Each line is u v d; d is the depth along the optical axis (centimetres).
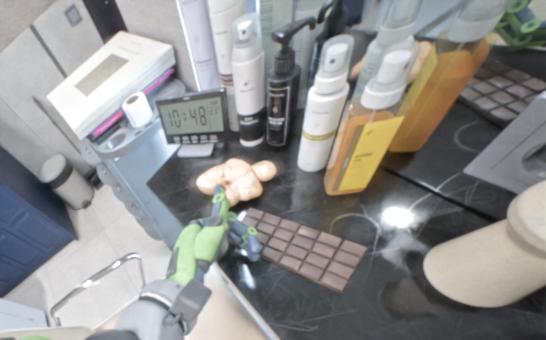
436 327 21.6
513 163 17.6
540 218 13.4
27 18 126.0
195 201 42.4
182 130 45.8
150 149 81.3
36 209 149.6
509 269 16.3
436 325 21.7
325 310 26.7
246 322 61.5
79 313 155.1
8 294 199.3
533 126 15.6
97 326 83.0
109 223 179.1
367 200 29.5
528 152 16.7
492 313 20.2
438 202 25.7
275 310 29.2
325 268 28.1
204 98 38.5
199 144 46.8
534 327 18.6
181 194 44.6
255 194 35.5
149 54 61.0
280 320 28.5
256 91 33.2
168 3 49.5
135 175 86.6
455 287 20.3
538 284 16.1
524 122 15.9
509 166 17.9
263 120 38.1
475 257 18.1
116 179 91.3
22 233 157.9
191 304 14.0
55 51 141.5
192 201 42.7
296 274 29.8
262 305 30.2
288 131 35.3
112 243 168.7
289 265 30.0
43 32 132.6
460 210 24.4
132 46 67.2
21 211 145.9
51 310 69.9
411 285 23.9
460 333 20.7
